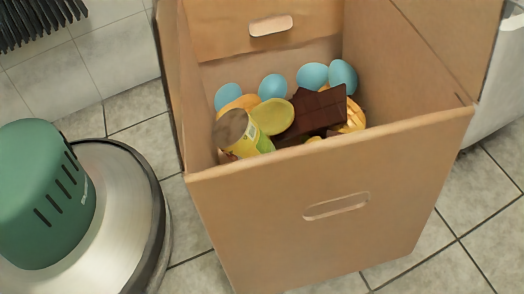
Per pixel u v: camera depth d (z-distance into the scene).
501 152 0.743
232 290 0.629
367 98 0.702
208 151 0.611
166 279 0.652
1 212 0.447
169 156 0.836
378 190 0.441
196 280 0.647
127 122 0.923
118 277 0.563
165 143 0.863
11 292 0.531
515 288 0.562
